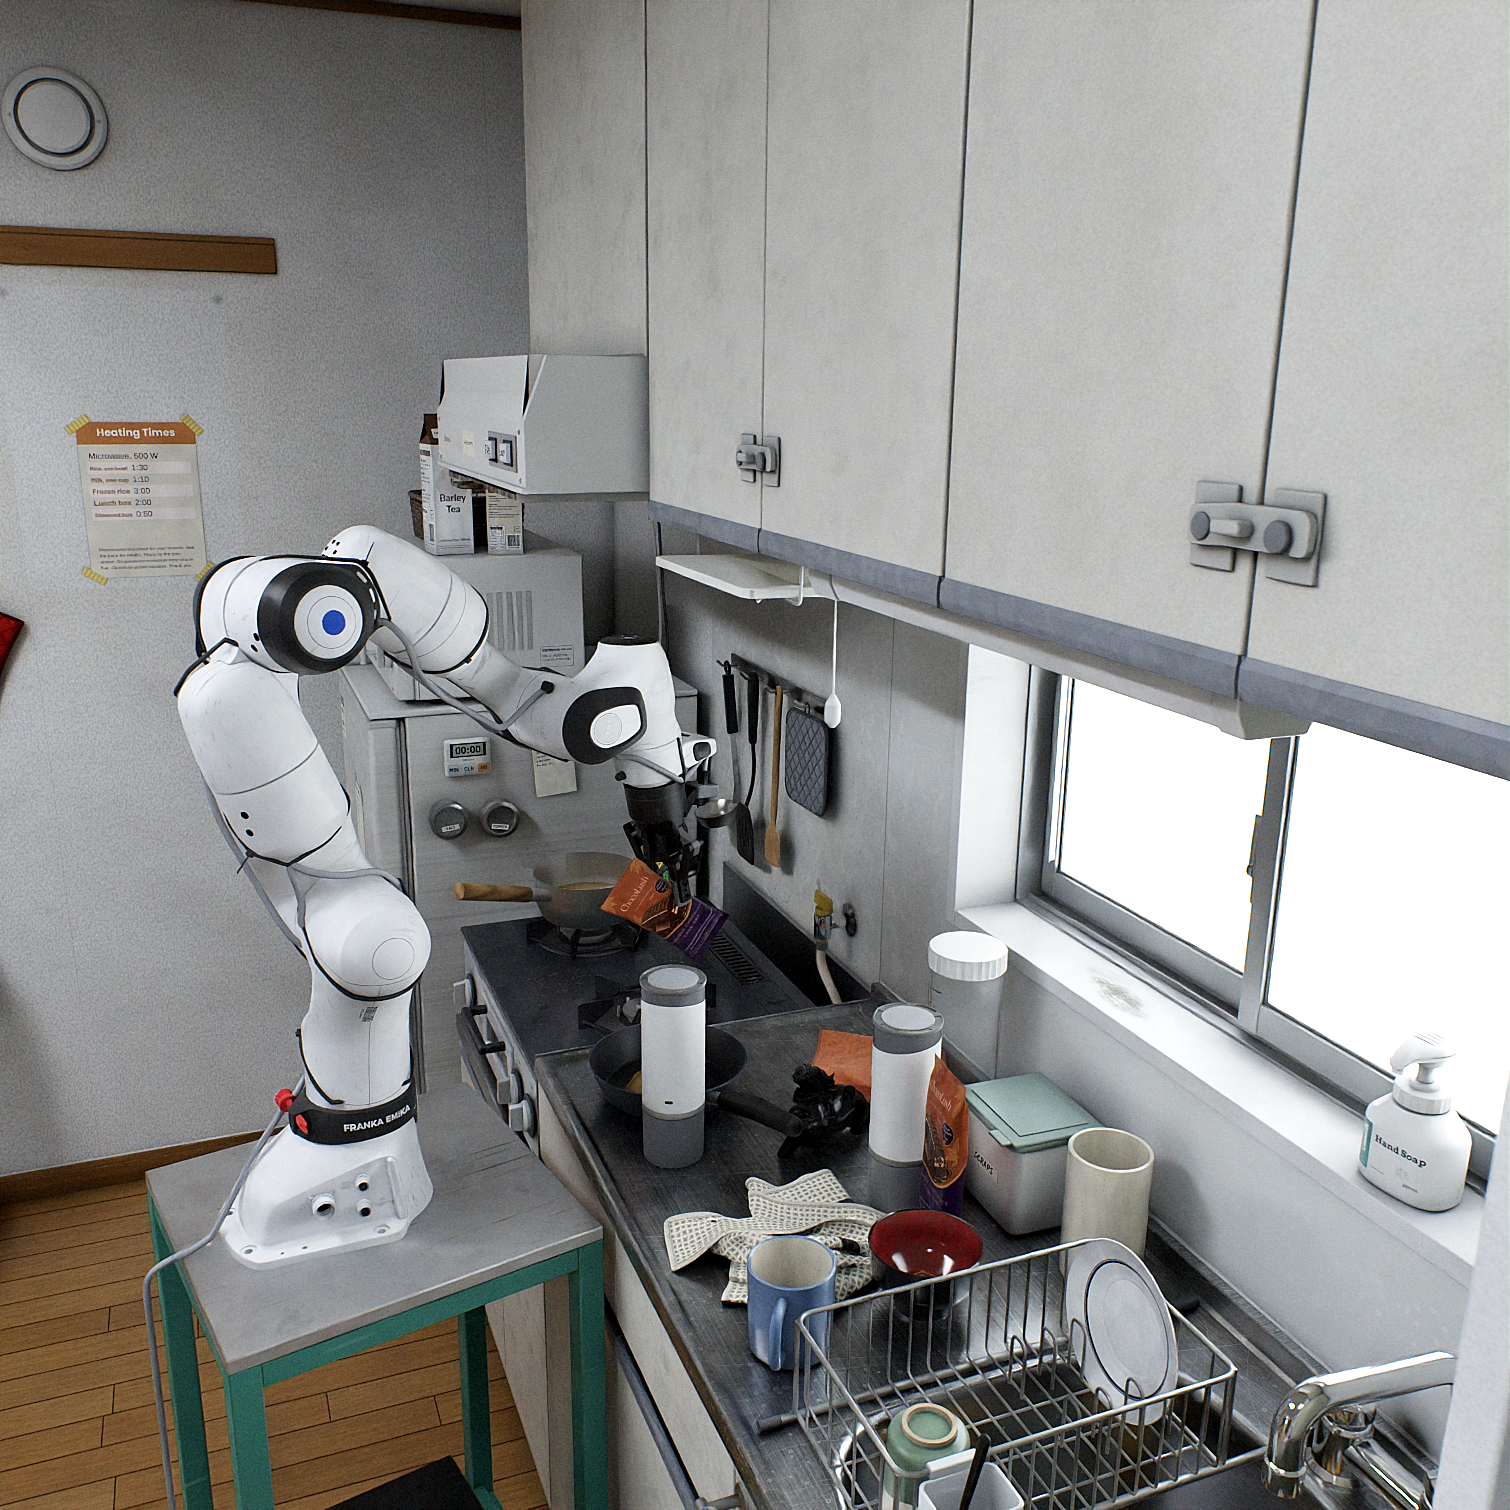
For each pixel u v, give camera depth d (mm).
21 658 2673
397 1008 1421
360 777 2504
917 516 1057
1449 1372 971
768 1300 1223
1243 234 711
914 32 998
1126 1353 1186
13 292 2517
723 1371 1239
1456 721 614
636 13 1562
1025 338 902
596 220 1777
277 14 2564
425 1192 1515
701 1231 1416
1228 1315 1306
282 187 2639
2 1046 2840
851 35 1088
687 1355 1261
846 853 2054
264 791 1304
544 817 2480
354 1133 1437
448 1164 1593
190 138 2561
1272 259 694
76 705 2731
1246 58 698
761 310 1302
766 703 2298
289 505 2787
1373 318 639
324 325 2728
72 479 2629
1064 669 980
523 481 1628
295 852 1342
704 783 1757
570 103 1841
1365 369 646
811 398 1216
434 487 2310
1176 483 776
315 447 2778
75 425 2606
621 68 1629
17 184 2478
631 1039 1799
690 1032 1518
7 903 2774
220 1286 1374
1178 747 1522
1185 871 1529
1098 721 1655
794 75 1191
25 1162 2916
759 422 1330
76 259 2533
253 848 1340
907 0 1003
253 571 1295
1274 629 715
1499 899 1122
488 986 2130
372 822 2376
